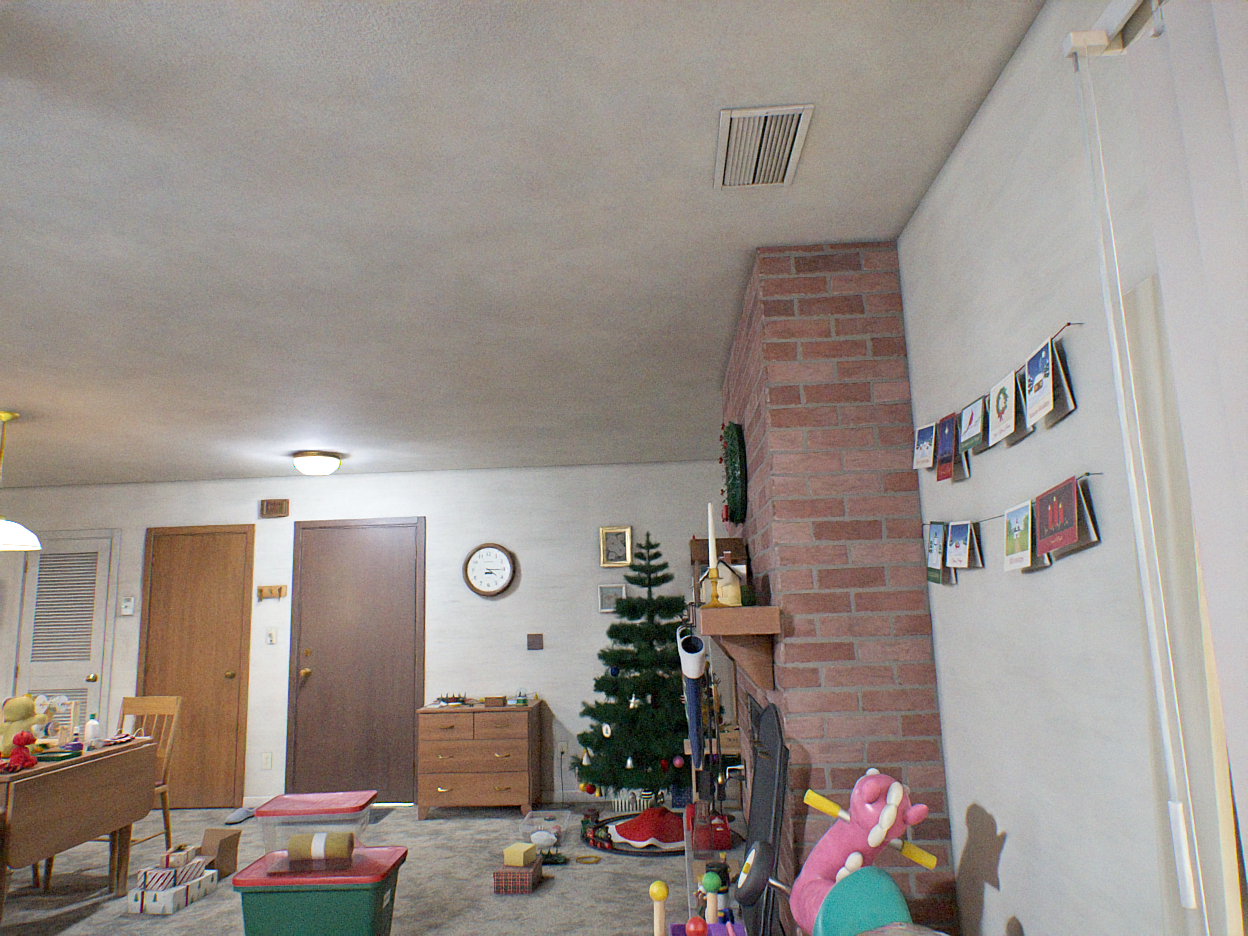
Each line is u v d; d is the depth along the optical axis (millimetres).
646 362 3655
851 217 2316
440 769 5532
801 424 2397
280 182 2032
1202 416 944
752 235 2411
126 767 4114
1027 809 1708
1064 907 1560
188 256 2434
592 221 2291
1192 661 1068
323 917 3232
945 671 2188
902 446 2374
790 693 2276
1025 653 1688
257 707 6118
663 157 1973
